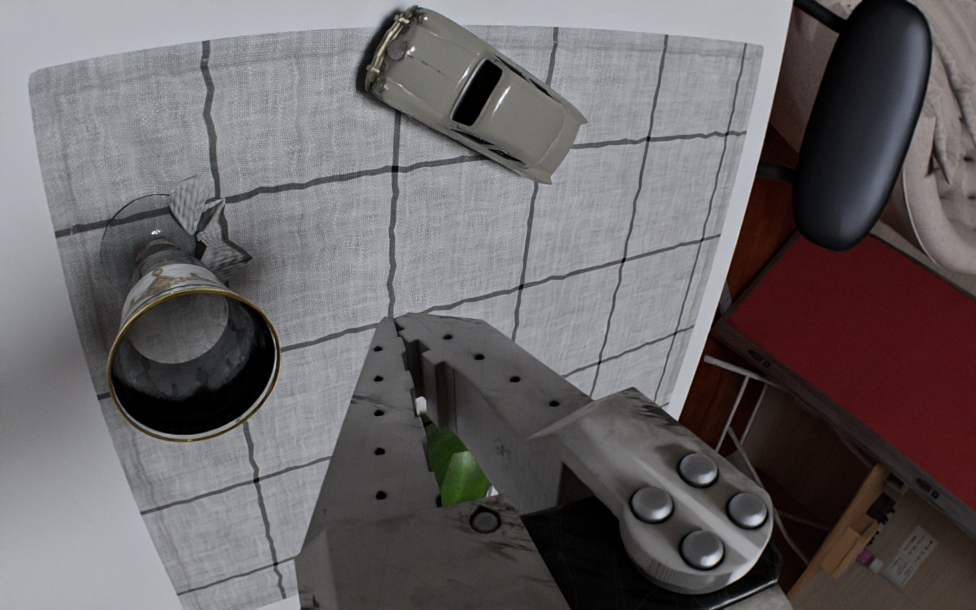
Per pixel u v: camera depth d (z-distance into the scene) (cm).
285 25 18.7
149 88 17.2
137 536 25.3
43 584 23.3
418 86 20.2
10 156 15.5
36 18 14.0
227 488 26.8
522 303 31.2
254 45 18.4
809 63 96.9
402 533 8.5
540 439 10.1
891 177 56.6
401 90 20.1
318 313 25.0
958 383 140.3
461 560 8.2
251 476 27.2
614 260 33.5
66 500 22.2
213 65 18.0
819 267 181.4
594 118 27.7
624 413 9.9
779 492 232.7
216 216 19.9
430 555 8.2
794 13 95.7
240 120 19.4
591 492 10.8
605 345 36.9
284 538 30.5
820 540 210.7
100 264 18.9
